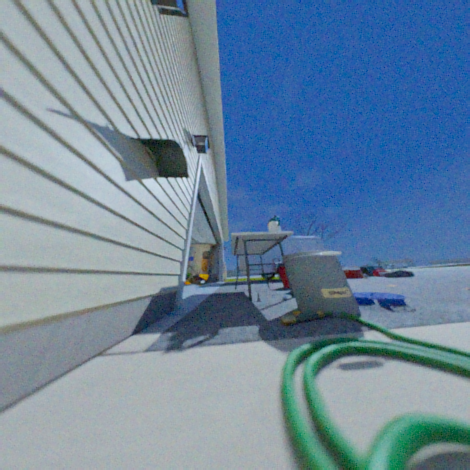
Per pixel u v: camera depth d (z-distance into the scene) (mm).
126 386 232
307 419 166
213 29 1559
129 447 146
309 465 118
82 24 332
